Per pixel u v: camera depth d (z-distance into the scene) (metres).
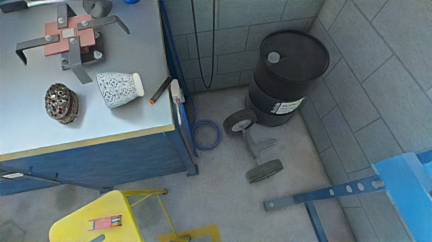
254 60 1.437
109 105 0.508
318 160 1.423
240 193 1.326
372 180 0.627
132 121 0.544
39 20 0.721
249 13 1.078
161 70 0.620
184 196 1.317
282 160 1.423
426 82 0.697
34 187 1.145
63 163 0.744
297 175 1.377
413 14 0.696
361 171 1.066
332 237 1.215
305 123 1.537
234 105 1.619
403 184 0.497
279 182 1.357
